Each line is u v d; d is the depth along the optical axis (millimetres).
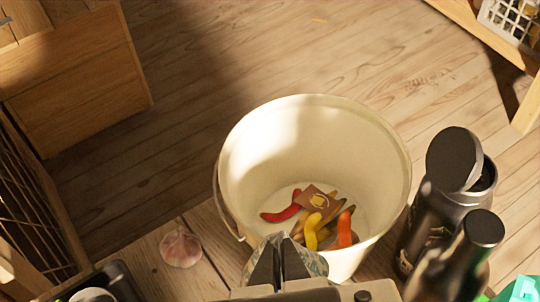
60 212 1558
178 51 2229
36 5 1540
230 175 575
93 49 1632
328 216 680
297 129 642
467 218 382
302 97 609
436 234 500
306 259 305
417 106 1971
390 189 590
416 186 1750
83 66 1655
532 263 1546
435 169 449
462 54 2146
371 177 642
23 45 1464
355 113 601
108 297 592
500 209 1673
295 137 652
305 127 641
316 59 2157
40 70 1563
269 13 2366
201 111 2003
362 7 2368
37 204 1300
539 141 1841
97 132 1906
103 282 635
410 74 2081
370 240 485
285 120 624
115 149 1904
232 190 580
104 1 1527
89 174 1837
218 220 698
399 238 596
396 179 568
